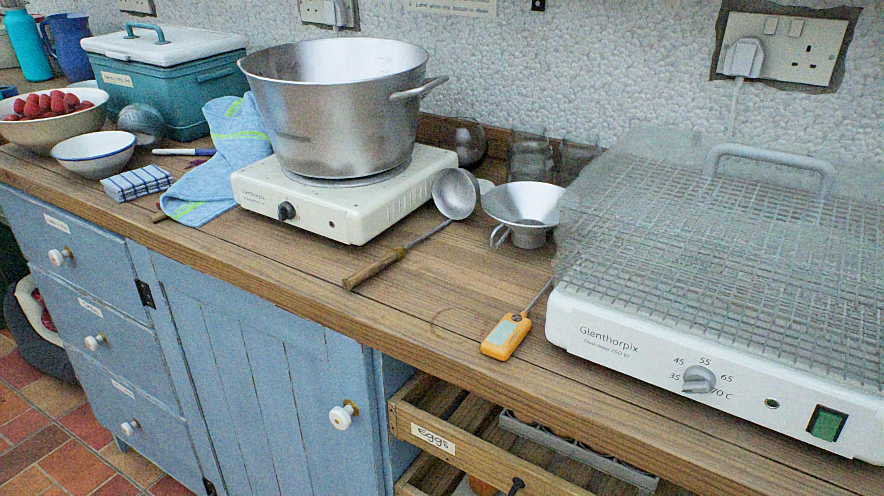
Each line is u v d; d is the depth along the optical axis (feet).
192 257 2.871
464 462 2.524
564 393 1.984
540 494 2.336
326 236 2.806
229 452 3.841
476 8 3.444
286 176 2.973
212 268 2.811
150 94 3.971
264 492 3.815
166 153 3.825
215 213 3.104
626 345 1.939
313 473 3.286
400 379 2.717
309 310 2.511
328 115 2.588
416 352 2.235
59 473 5.257
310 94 2.525
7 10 5.111
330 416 2.650
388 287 2.530
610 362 2.007
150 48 3.844
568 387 2.008
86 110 3.718
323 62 3.258
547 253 2.752
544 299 2.442
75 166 3.386
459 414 2.752
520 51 3.427
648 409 1.922
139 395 4.258
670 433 1.833
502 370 2.083
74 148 3.637
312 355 2.696
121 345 4.004
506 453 2.389
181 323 3.365
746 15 2.704
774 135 2.895
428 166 3.071
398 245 2.830
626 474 2.405
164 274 3.160
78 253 3.696
